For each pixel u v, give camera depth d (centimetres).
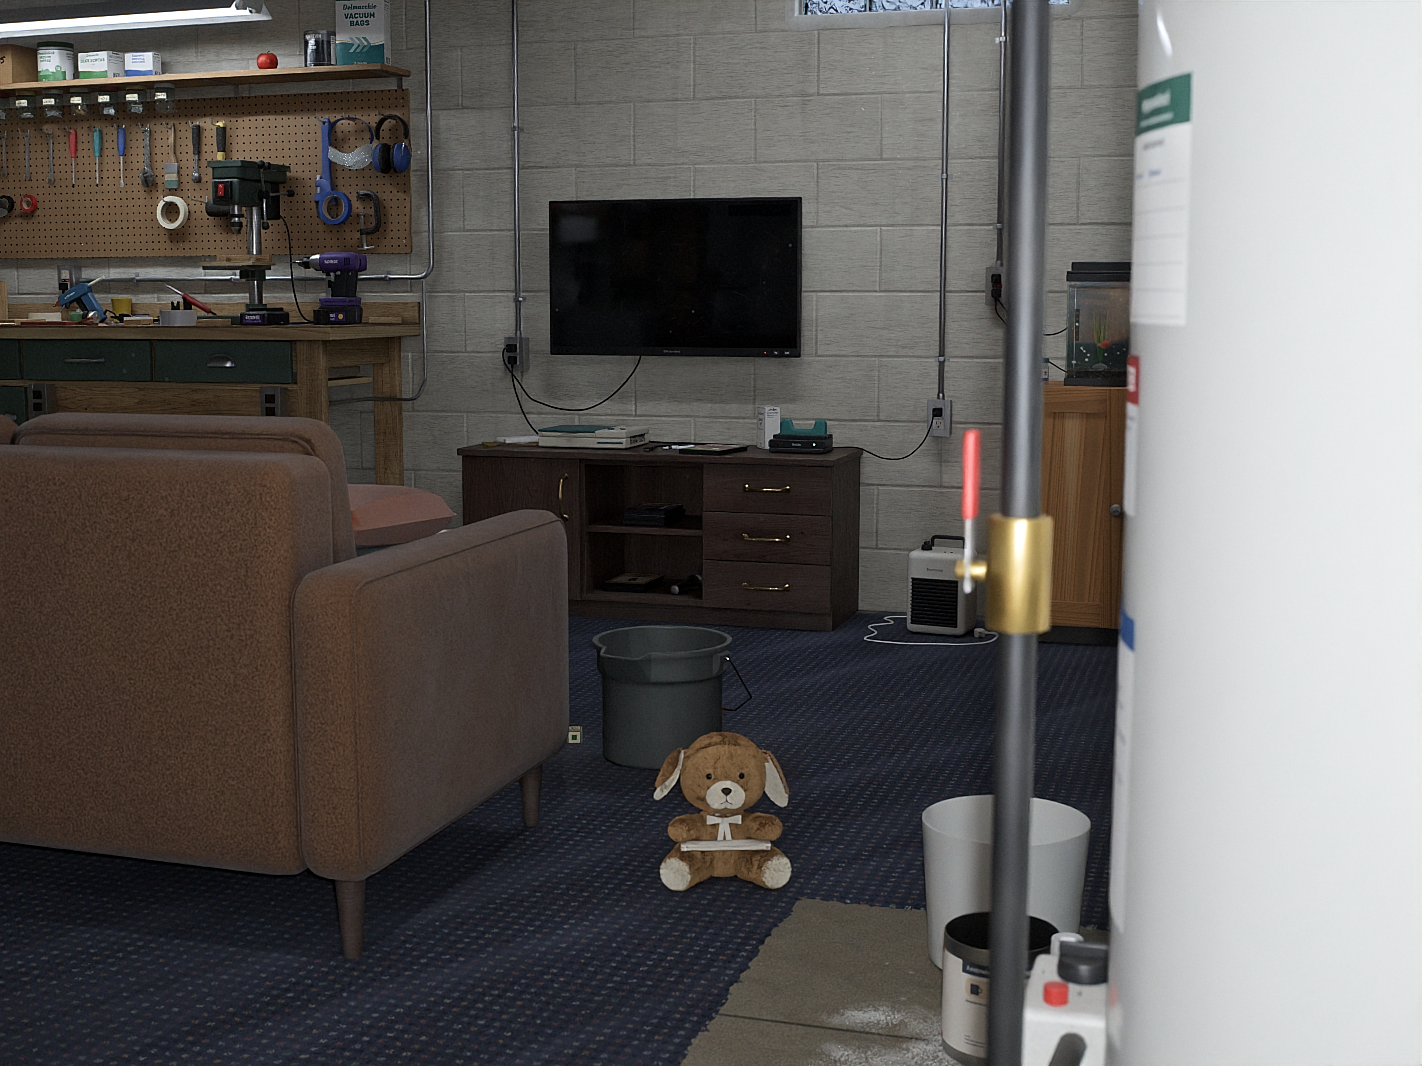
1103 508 484.6
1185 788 98.9
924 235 526.8
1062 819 265.0
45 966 255.8
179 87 594.9
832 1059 226.8
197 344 541.3
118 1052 226.8
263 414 533.7
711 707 366.2
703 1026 236.6
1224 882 96.1
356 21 558.2
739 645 493.2
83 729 262.7
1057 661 471.4
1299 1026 92.4
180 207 595.8
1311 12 86.7
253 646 252.0
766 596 515.0
